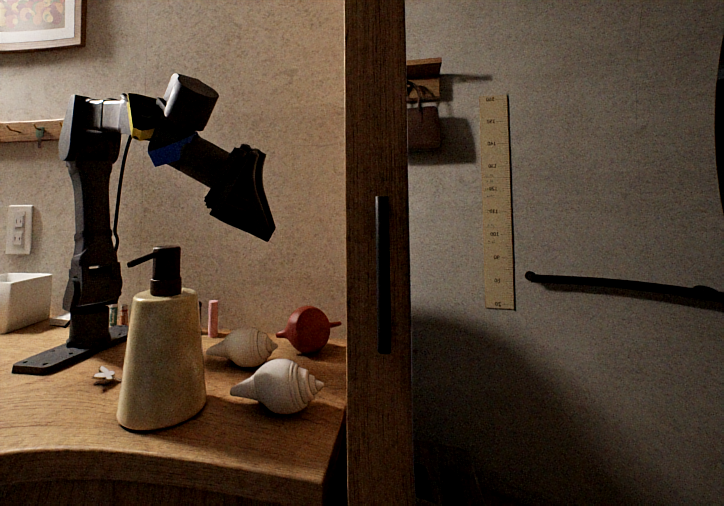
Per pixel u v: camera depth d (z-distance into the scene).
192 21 0.899
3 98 1.021
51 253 0.955
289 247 0.808
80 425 0.476
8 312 0.823
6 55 1.026
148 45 0.924
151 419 0.452
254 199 0.528
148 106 0.564
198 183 0.869
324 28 0.819
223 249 0.844
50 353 0.668
